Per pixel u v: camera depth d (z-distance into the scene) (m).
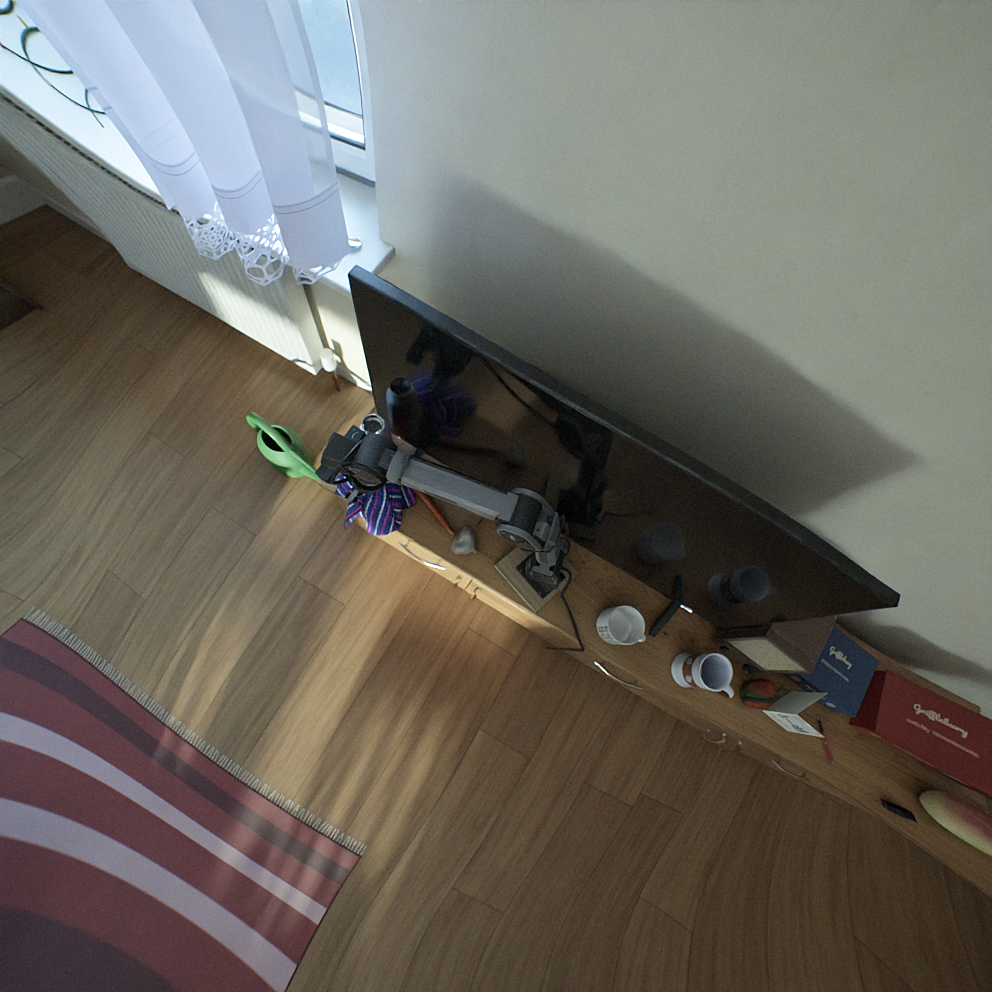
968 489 0.792
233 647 1.634
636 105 0.571
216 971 1.387
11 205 1.961
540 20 0.550
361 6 0.649
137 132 0.680
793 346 0.767
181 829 1.451
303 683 1.628
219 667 1.612
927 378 0.664
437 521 1.283
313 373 1.773
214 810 1.477
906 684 1.203
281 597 1.694
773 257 0.654
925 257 0.555
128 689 1.552
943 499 0.832
